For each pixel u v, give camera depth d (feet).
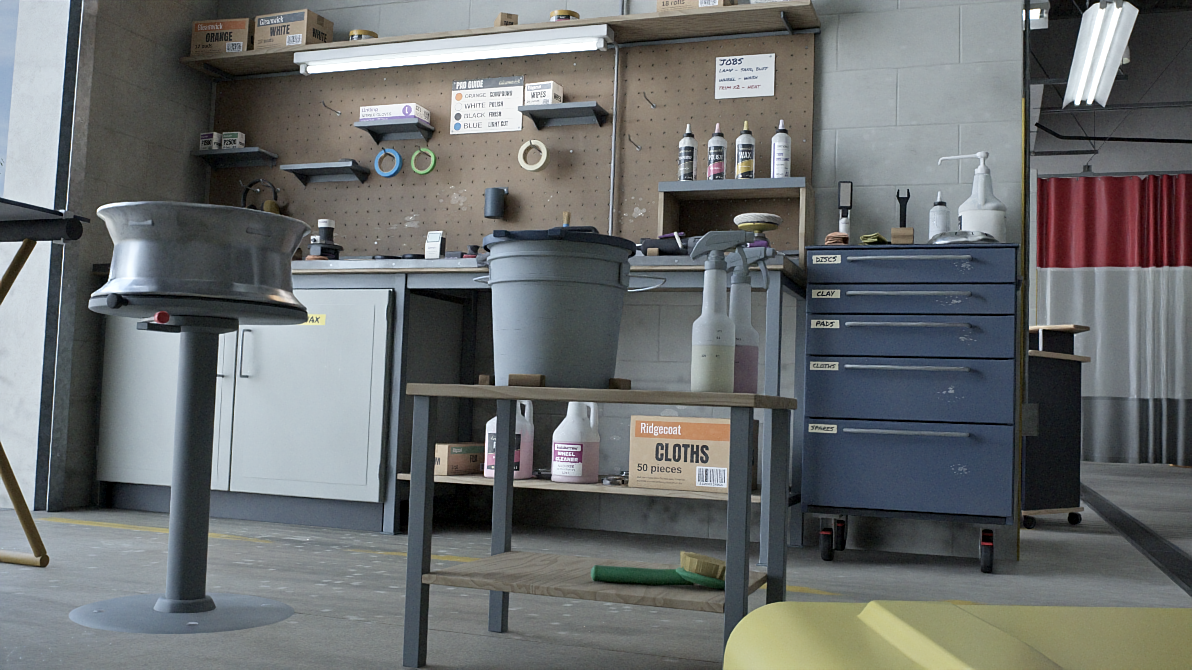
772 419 6.465
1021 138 11.705
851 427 10.574
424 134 13.976
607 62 13.291
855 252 10.682
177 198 14.781
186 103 14.913
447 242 13.848
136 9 13.989
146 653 5.990
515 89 13.671
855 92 12.341
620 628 7.229
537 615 7.571
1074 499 15.698
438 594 8.245
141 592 7.796
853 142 12.309
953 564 10.966
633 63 13.176
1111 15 24.466
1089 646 1.755
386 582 8.690
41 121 12.959
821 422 10.674
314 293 12.236
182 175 14.866
